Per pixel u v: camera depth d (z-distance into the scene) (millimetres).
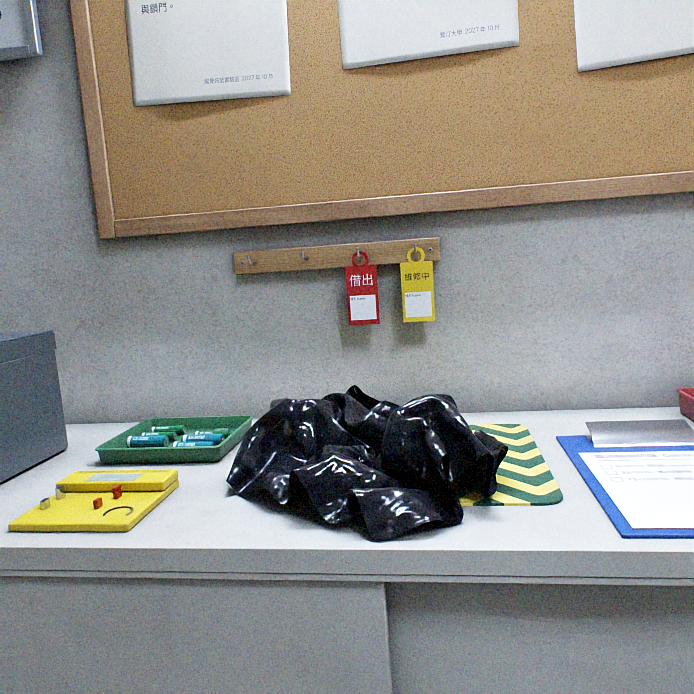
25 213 824
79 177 804
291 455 576
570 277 732
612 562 403
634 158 690
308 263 764
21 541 479
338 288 776
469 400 774
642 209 709
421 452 496
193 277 803
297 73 731
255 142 751
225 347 812
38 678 493
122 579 467
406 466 494
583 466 550
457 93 707
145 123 768
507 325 752
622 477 516
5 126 809
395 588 454
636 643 433
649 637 431
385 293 769
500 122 706
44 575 472
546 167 706
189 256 799
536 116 699
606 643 436
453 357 769
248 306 798
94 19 757
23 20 766
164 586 462
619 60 675
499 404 769
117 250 813
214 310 806
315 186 749
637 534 415
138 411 845
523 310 747
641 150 688
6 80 798
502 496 496
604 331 736
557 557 408
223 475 601
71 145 799
